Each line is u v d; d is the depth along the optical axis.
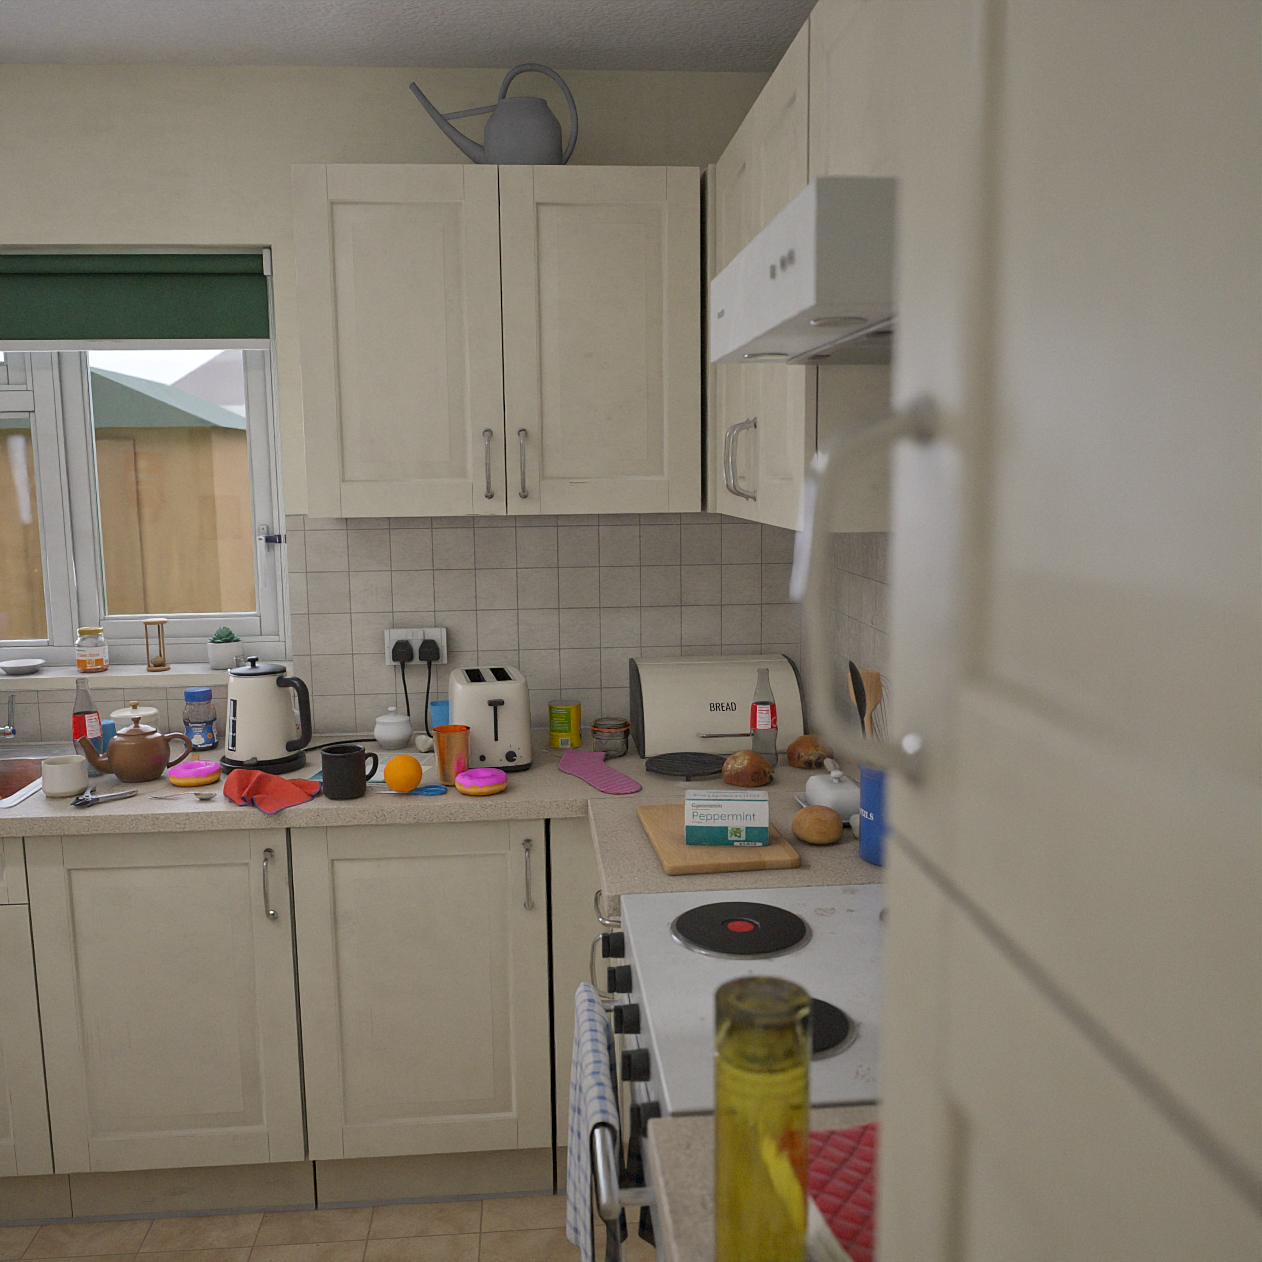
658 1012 1.358
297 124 2.615
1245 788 0.245
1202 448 0.249
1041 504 0.328
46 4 2.231
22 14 2.277
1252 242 0.230
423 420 2.417
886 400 1.680
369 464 2.422
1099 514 0.295
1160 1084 0.269
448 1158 2.443
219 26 2.359
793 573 2.845
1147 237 0.269
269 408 2.856
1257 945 0.232
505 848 2.292
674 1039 1.293
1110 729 0.302
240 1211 2.419
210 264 2.673
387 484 2.428
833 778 2.121
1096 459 0.295
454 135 2.486
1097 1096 0.300
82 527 2.870
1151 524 0.270
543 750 2.629
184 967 2.272
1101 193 0.289
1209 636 0.251
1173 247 0.258
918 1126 0.443
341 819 2.215
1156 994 0.270
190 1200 2.408
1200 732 0.263
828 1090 1.183
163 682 2.764
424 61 2.581
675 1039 1.293
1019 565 0.344
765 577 2.840
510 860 2.296
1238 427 0.236
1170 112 0.257
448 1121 2.363
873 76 1.313
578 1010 1.661
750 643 2.860
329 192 2.338
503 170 2.360
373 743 2.722
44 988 2.254
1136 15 0.270
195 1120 2.322
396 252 2.366
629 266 2.408
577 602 2.810
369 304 2.376
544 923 2.320
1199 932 0.252
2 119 2.561
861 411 1.679
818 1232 0.917
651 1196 1.234
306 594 2.754
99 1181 2.386
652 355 2.441
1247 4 0.229
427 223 2.363
